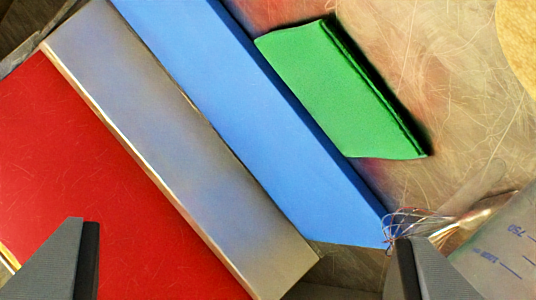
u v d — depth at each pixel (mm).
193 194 1546
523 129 904
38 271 125
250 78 1275
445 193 1114
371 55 1024
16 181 1520
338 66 1066
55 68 1544
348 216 1348
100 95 1515
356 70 1048
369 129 1110
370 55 1026
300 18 1088
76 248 130
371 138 1121
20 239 1517
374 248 1403
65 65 1503
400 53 977
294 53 1122
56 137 1539
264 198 1576
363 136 1135
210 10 1221
